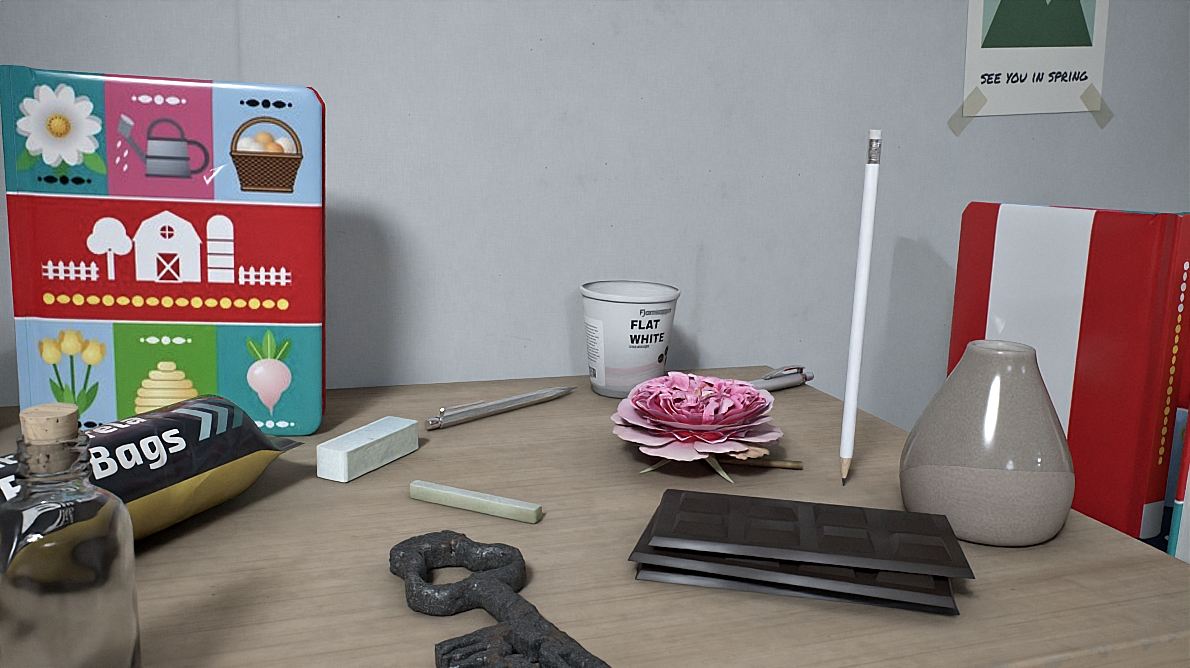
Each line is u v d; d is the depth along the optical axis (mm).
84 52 620
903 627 392
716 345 815
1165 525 665
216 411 469
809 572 411
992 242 719
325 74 670
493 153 720
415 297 722
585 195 750
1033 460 461
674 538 421
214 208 558
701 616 395
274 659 352
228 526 463
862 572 413
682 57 754
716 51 763
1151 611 413
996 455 462
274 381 583
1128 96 908
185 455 441
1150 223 617
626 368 693
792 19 779
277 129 555
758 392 573
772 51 779
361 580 414
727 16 760
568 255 755
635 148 756
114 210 550
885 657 369
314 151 562
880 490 541
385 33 678
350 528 466
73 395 567
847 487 544
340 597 399
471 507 491
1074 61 878
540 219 742
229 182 557
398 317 721
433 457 567
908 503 497
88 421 571
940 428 480
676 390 576
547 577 424
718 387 586
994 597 420
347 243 698
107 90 537
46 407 294
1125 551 473
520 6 705
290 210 565
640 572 425
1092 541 483
